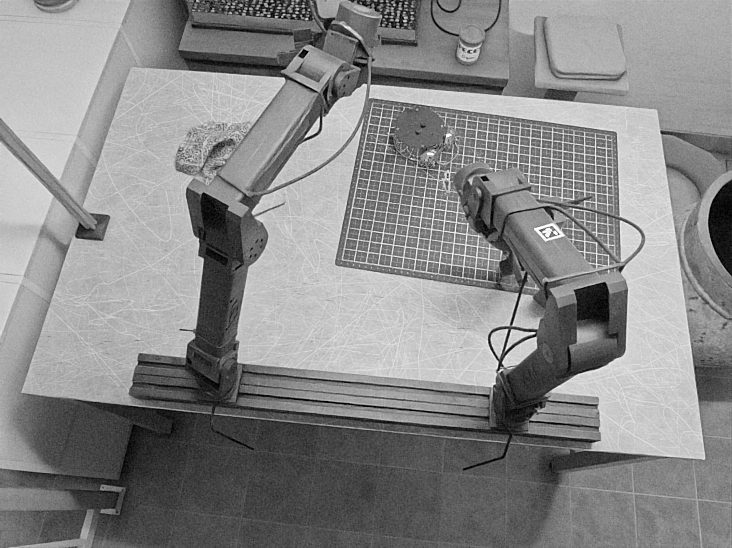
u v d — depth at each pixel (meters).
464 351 1.065
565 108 1.298
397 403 0.985
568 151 1.247
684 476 1.679
